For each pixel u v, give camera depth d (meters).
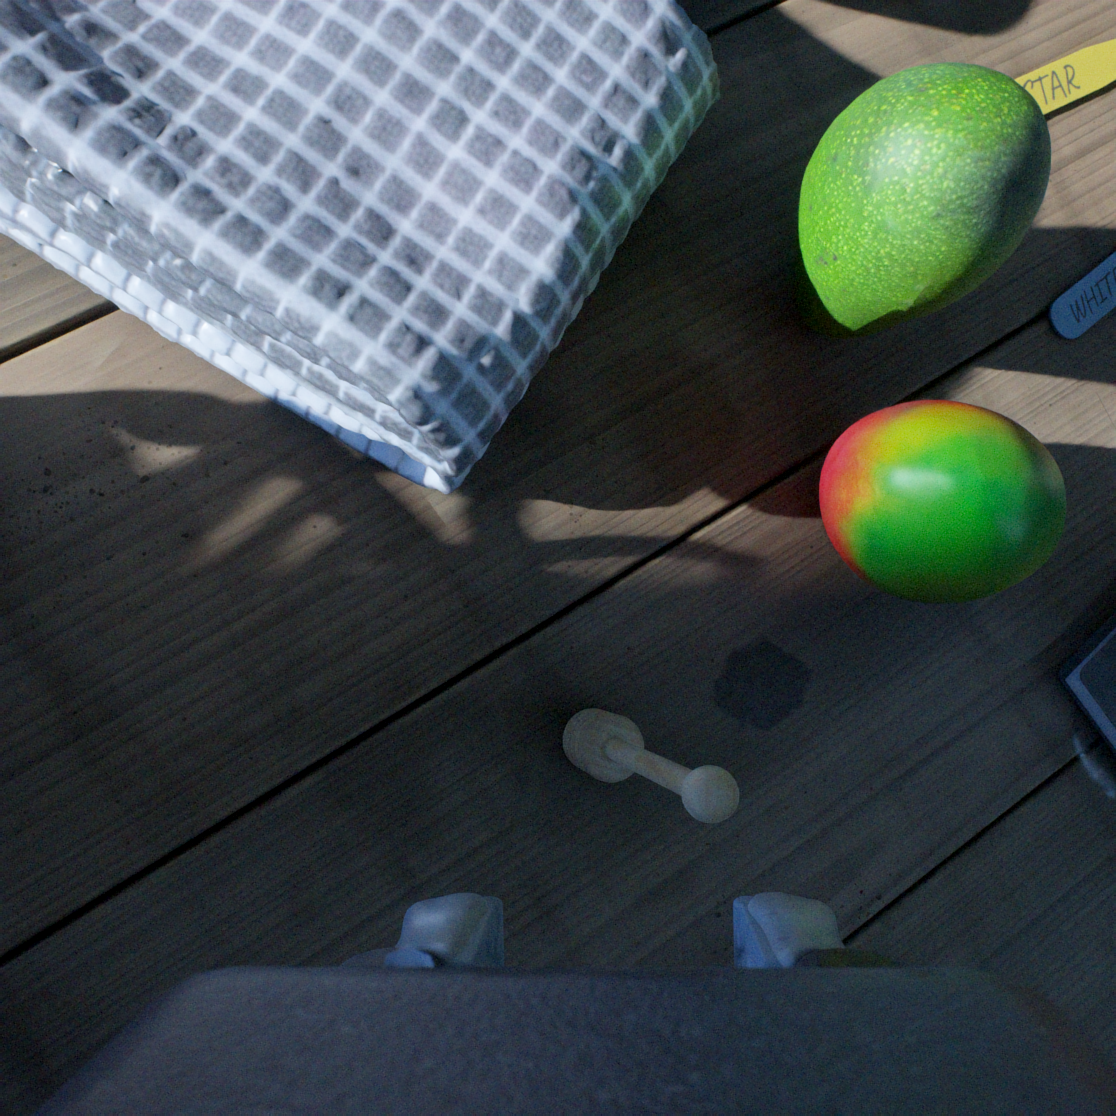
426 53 0.229
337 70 0.225
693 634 0.309
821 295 0.289
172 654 0.270
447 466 0.242
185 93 0.216
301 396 0.258
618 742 0.263
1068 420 0.351
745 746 0.311
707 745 0.308
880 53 0.341
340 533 0.284
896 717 0.325
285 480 0.281
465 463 0.237
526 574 0.297
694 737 0.307
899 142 0.240
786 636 0.317
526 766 0.293
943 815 0.327
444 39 0.230
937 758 0.328
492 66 0.233
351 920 0.277
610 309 0.309
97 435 0.269
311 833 0.276
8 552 0.261
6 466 0.263
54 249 0.260
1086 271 0.357
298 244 0.215
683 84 0.252
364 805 0.280
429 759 0.286
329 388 0.236
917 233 0.248
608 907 0.296
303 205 0.218
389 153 0.227
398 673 0.285
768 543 0.318
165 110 0.213
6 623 0.260
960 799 0.329
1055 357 0.351
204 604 0.273
